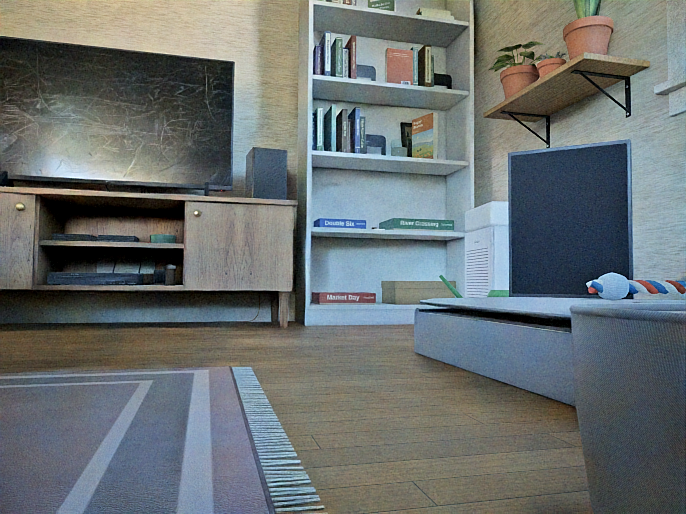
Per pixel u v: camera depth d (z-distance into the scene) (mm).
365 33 2665
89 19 2414
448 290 2513
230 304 2498
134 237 2103
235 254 2126
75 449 568
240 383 960
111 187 2405
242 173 2554
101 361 1232
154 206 2255
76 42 2396
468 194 2545
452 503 451
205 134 2277
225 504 431
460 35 2661
